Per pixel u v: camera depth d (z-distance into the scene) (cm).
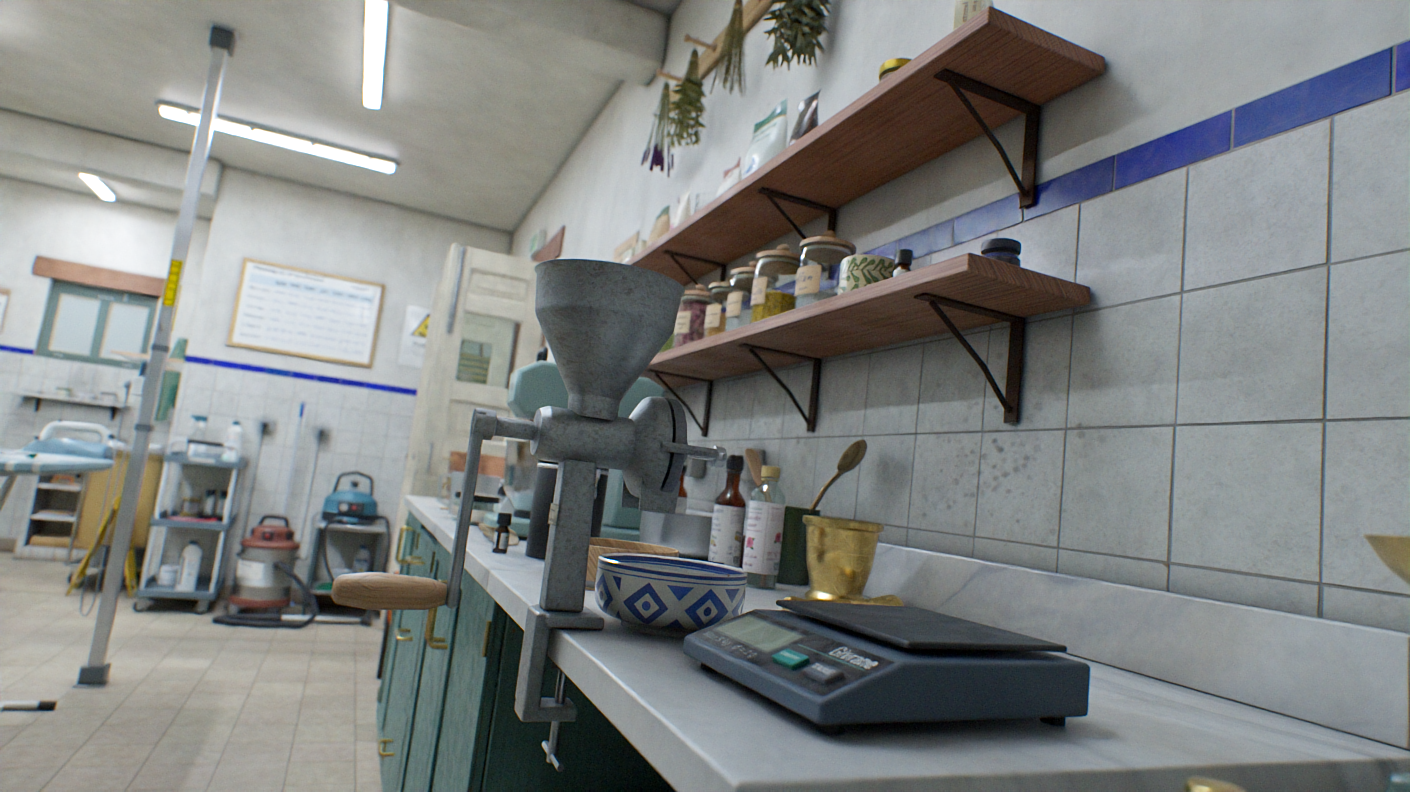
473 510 186.6
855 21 169.4
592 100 373.6
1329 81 79.4
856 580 114.8
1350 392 73.4
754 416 183.8
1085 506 97.8
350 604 68.1
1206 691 78.8
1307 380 76.9
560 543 75.0
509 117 402.0
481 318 509.5
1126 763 50.5
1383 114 74.5
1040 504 104.1
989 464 113.6
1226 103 89.2
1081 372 101.5
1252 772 54.1
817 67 178.2
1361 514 71.1
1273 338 80.4
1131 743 55.7
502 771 114.1
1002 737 53.3
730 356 169.4
